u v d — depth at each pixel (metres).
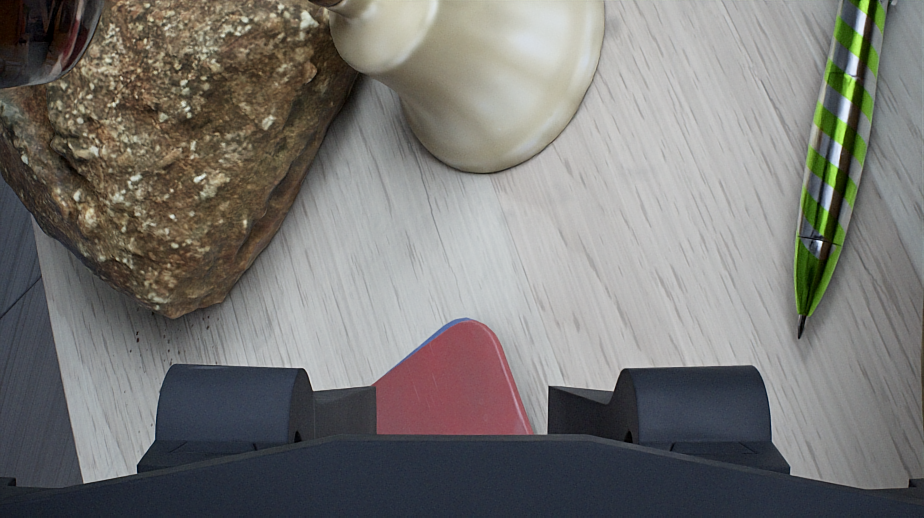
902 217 0.344
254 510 0.158
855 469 0.343
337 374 0.469
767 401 0.199
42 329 1.959
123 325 0.555
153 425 0.533
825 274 0.345
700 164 0.386
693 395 0.199
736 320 0.372
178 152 0.451
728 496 0.158
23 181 0.489
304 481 0.158
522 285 0.422
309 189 0.491
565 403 0.254
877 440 0.340
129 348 0.550
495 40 0.404
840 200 0.343
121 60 0.447
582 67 0.411
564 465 0.157
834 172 0.343
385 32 0.393
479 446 0.157
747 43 0.381
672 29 0.398
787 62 0.372
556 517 0.158
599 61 0.414
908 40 0.348
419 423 0.431
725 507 0.158
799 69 0.369
